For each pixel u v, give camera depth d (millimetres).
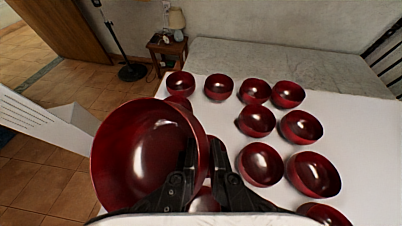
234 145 443
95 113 1489
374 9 1156
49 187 1082
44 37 1802
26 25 2530
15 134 1318
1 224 947
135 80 1782
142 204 68
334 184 342
